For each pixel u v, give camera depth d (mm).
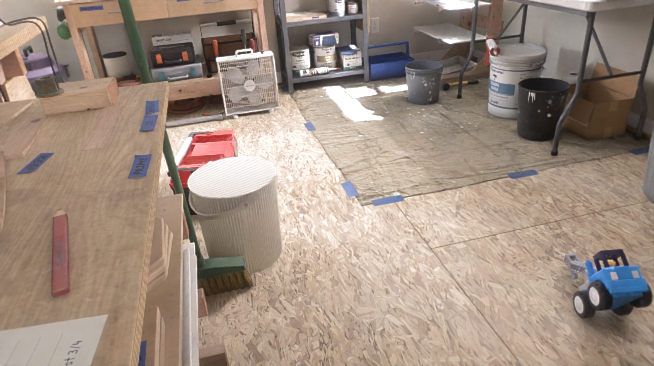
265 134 2876
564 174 2201
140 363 649
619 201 1972
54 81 896
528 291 1546
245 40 3227
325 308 1541
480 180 2201
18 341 397
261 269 1731
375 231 1902
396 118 2955
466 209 1998
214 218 1587
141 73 1057
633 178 2127
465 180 2211
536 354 1326
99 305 430
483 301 1520
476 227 1879
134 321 409
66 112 924
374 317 1491
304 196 2186
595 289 1326
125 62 3318
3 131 857
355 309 1528
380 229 1912
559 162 2305
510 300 1516
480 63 3507
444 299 1540
